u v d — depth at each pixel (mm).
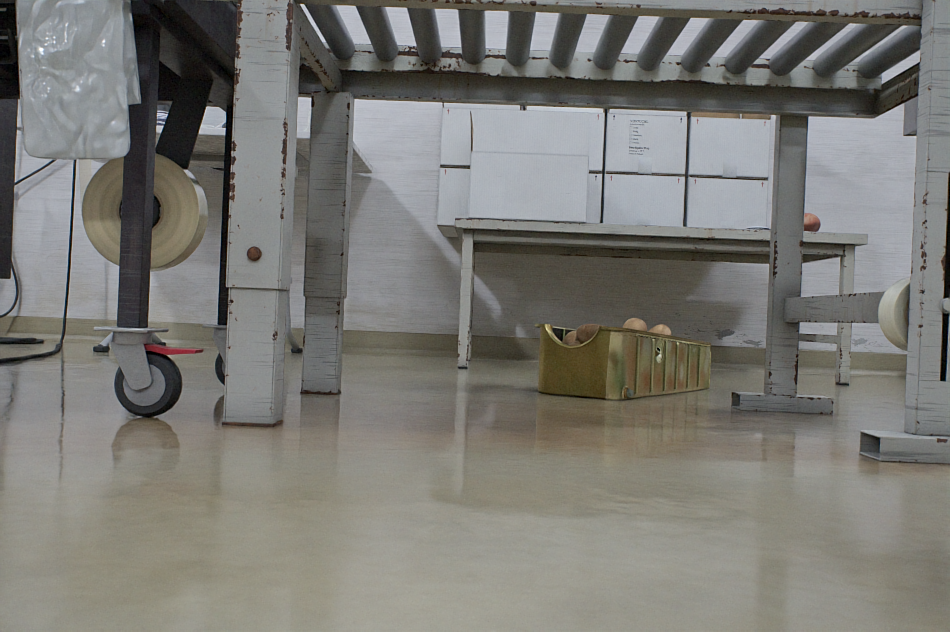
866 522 757
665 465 1020
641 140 3026
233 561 560
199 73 1484
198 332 3464
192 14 1260
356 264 3458
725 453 1138
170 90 1796
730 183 3027
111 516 665
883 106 1704
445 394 1829
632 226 2739
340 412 1419
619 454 1090
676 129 3024
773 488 901
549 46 3443
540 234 2778
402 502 758
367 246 3457
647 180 3025
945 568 617
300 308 3462
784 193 1757
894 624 492
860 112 1750
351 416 1371
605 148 3046
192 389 1703
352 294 3458
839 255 2808
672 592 534
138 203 1243
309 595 500
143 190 1243
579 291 3440
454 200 3045
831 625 486
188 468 874
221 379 1710
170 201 1472
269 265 1206
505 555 602
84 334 3473
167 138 1524
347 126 1712
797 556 632
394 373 2414
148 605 472
